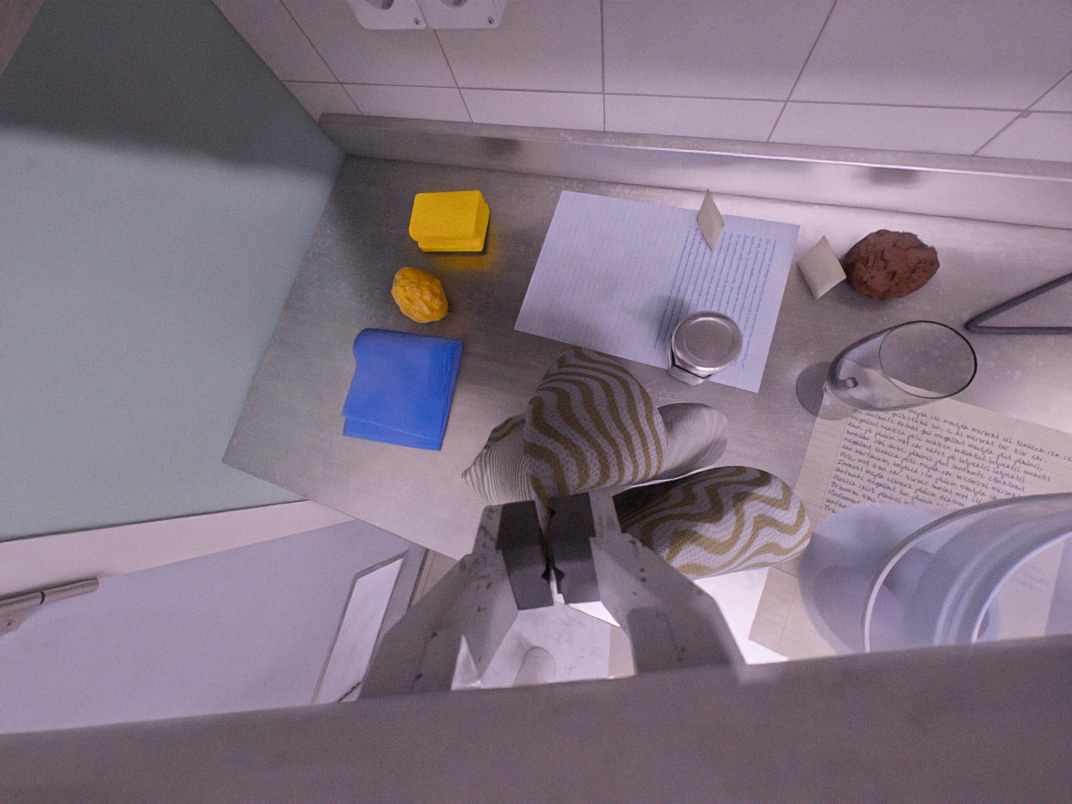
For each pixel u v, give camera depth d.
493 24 0.303
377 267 0.538
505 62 0.388
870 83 0.313
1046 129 0.308
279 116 0.517
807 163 0.378
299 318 0.550
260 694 0.753
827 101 0.336
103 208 0.380
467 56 0.394
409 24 0.324
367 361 0.487
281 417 0.521
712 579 0.371
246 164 0.493
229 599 0.631
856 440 0.368
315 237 0.575
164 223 0.428
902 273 0.368
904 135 0.345
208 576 0.585
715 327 0.347
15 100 0.316
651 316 0.437
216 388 0.527
